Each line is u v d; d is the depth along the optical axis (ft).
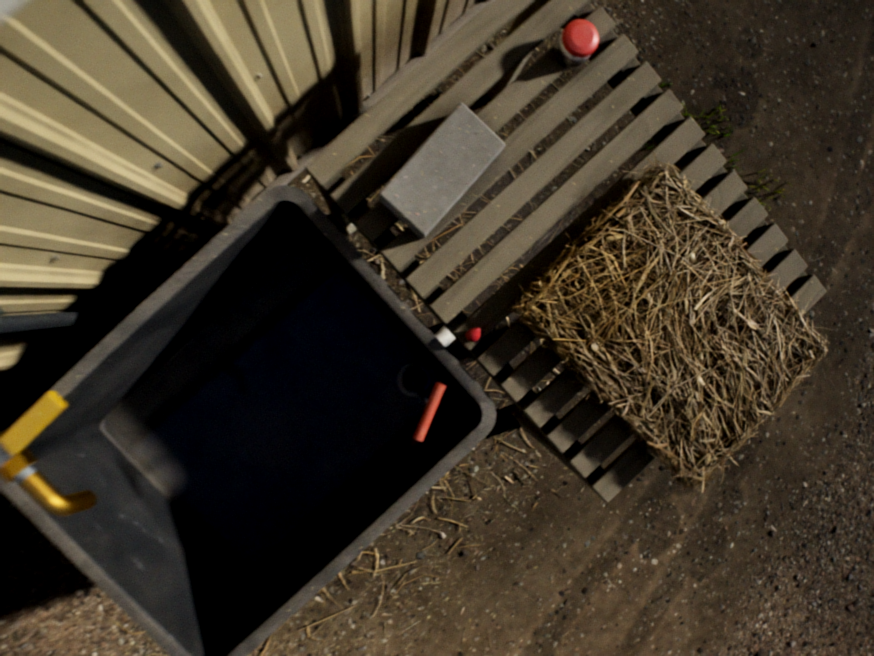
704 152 3.571
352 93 4.748
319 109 4.583
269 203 3.403
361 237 5.414
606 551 5.809
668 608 5.910
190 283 3.431
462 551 5.655
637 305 3.364
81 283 3.667
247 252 3.782
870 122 5.845
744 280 3.448
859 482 6.052
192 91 2.887
